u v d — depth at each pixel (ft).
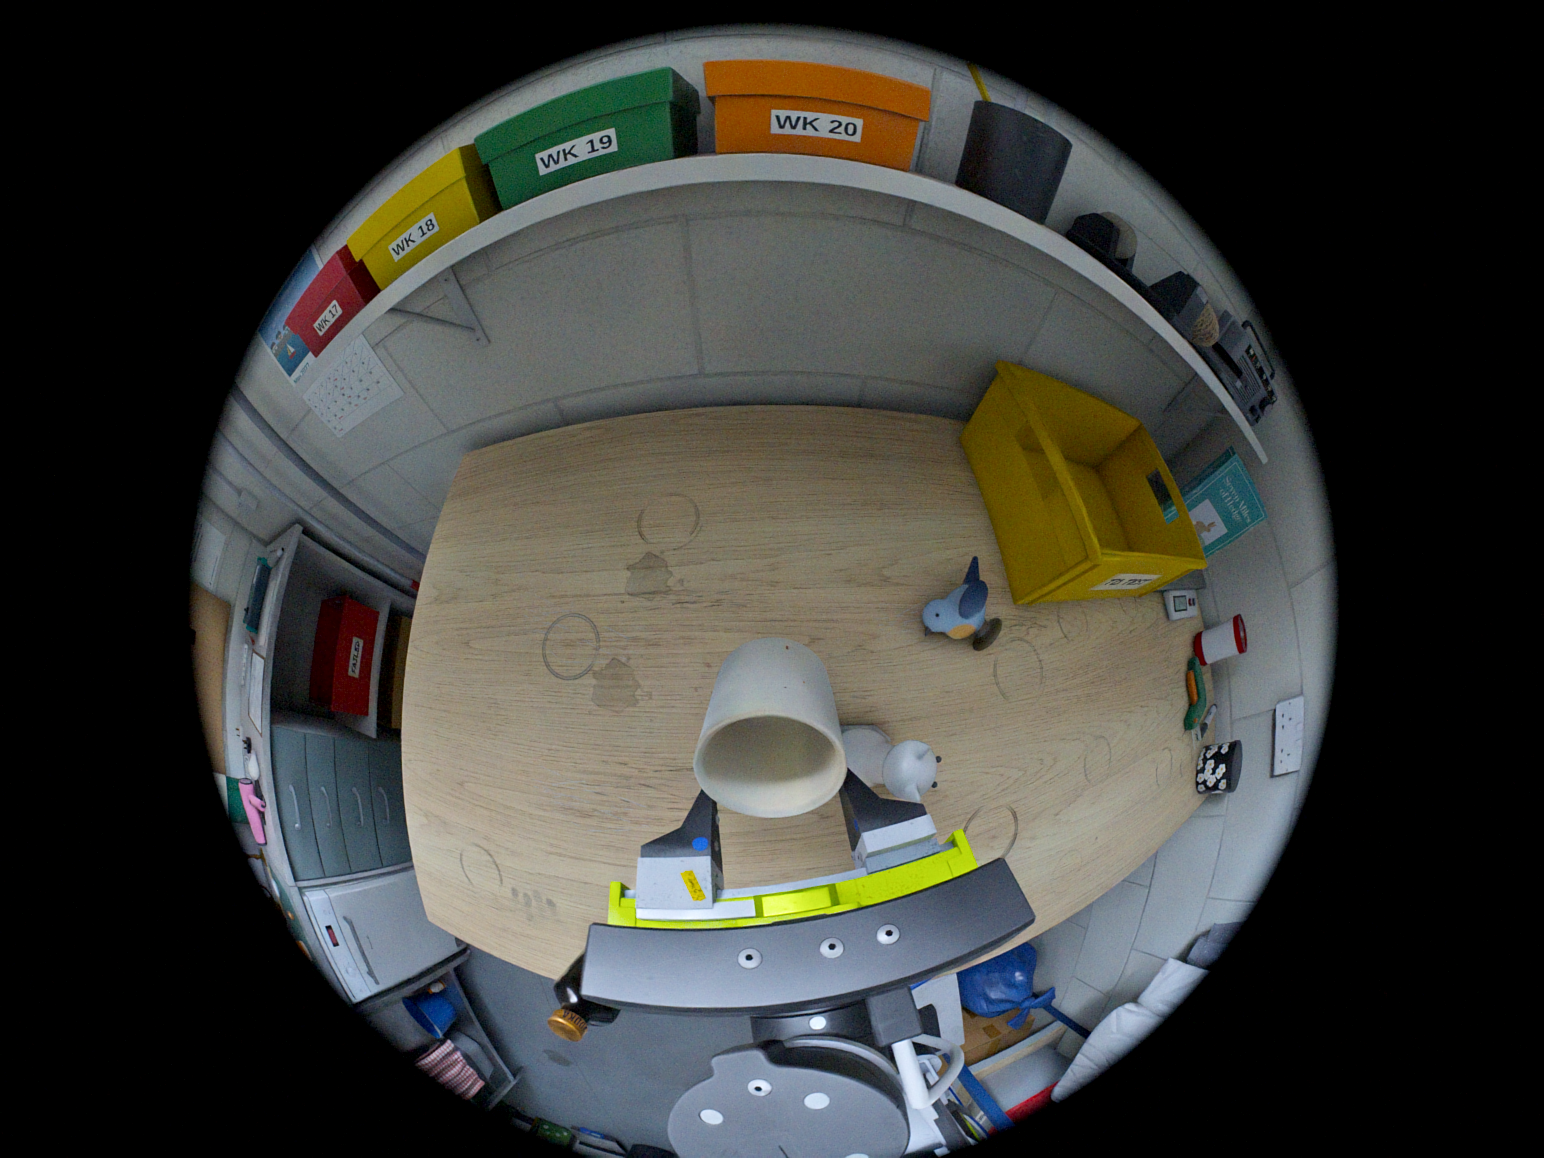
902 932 0.203
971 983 1.918
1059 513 0.908
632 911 0.413
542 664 1.114
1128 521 1.298
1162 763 0.944
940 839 0.945
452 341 0.861
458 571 1.224
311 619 2.205
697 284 0.950
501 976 2.271
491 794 0.951
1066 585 0.970
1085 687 1.097
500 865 0.861
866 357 1.289
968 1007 1.730
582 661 1.123
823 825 0.974
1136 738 1.006
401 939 1.272
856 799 0.567
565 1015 0.389
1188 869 0.734
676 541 1.264
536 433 1.463
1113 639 1.163
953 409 1.530
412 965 1.136
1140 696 1.070
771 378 1.418
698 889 0.430
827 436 1.434
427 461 1.476
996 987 1.706
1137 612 1.208
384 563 2.519
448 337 0.833
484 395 1.207
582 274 0.813
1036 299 0.814
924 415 1.509
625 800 0.985
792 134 0.244
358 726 2.451
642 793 0.996
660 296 0.978
